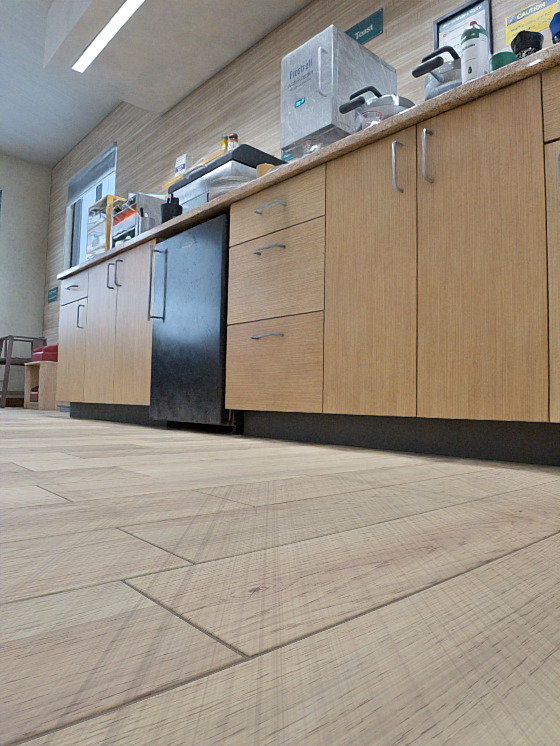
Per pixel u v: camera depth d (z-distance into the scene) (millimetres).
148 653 278
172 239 2291
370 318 1469
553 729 213
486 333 1210
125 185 4420
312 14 2776
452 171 1295
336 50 1885
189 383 2126
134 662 267
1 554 442
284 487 833
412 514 647
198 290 2111
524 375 1139
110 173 4644
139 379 2483
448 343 1283
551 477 984
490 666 269
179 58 3298
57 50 3210
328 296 1593
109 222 3258
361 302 1496
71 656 271
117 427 2347
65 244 5470
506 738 208
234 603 352
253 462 1157
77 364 3086
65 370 3232
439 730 214
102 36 3079
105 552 460
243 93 3212
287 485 853
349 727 216
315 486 848
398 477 964
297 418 1799
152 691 241
